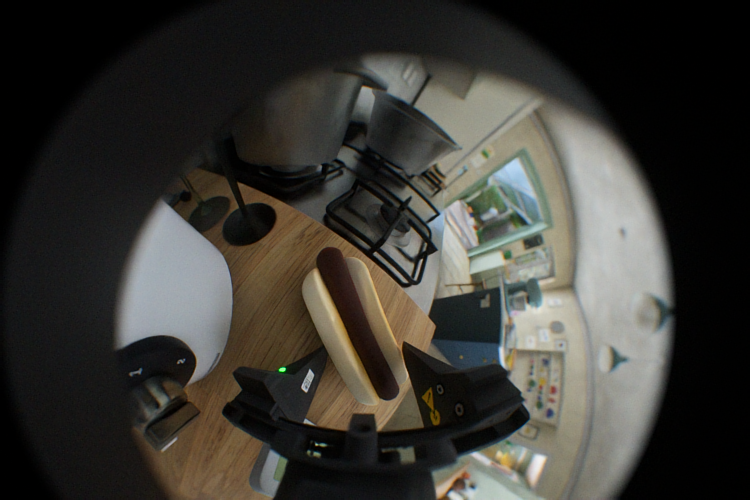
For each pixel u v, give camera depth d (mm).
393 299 160
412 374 83
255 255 121
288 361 121
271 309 122
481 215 2983
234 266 114
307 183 166
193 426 72
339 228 186
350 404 132
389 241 208
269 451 55
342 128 86
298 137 82
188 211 92
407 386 156
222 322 85
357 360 101
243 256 117
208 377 94
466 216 3076
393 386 96
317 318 96
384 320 106
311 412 120
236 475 72
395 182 261
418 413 1264
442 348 1166
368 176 230
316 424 119
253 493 68
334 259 91
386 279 160
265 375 53
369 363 101
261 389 53
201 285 58
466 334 798
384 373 99
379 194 171
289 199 169
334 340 95
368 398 90
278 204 132
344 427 127
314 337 130
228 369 102
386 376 98
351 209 198
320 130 78
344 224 172
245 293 116
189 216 93
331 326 93
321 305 91
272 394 53
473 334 730
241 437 92
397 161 204
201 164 94
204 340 63
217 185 106
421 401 65
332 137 97
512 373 1033
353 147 189
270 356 117
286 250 130
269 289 123
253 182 151
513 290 532
